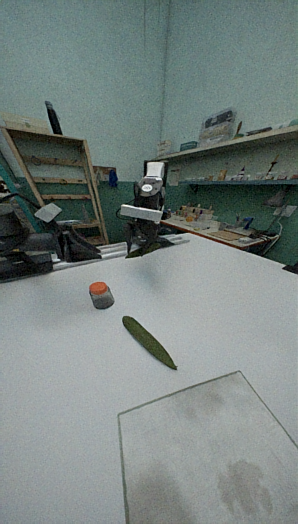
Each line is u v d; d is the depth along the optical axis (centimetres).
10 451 18.5
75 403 22.7
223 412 22.1
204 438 19.8
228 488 16.5
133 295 45.4
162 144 157.2
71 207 174.3
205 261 67.6
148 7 110.2
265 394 24.3
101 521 14.8
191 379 25.9
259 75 88.4
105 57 115.7
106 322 36.2
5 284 48.7
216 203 142.9
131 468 17.5
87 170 155.4
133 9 107.7
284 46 77.2
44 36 98.3
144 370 27.0
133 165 176.9
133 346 31.0
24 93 108.8
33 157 118.4
